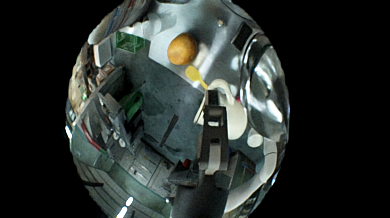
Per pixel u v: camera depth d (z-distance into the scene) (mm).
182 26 368
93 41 265
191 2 250
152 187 4092
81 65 1511
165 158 4957
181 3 249
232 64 381
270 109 135
